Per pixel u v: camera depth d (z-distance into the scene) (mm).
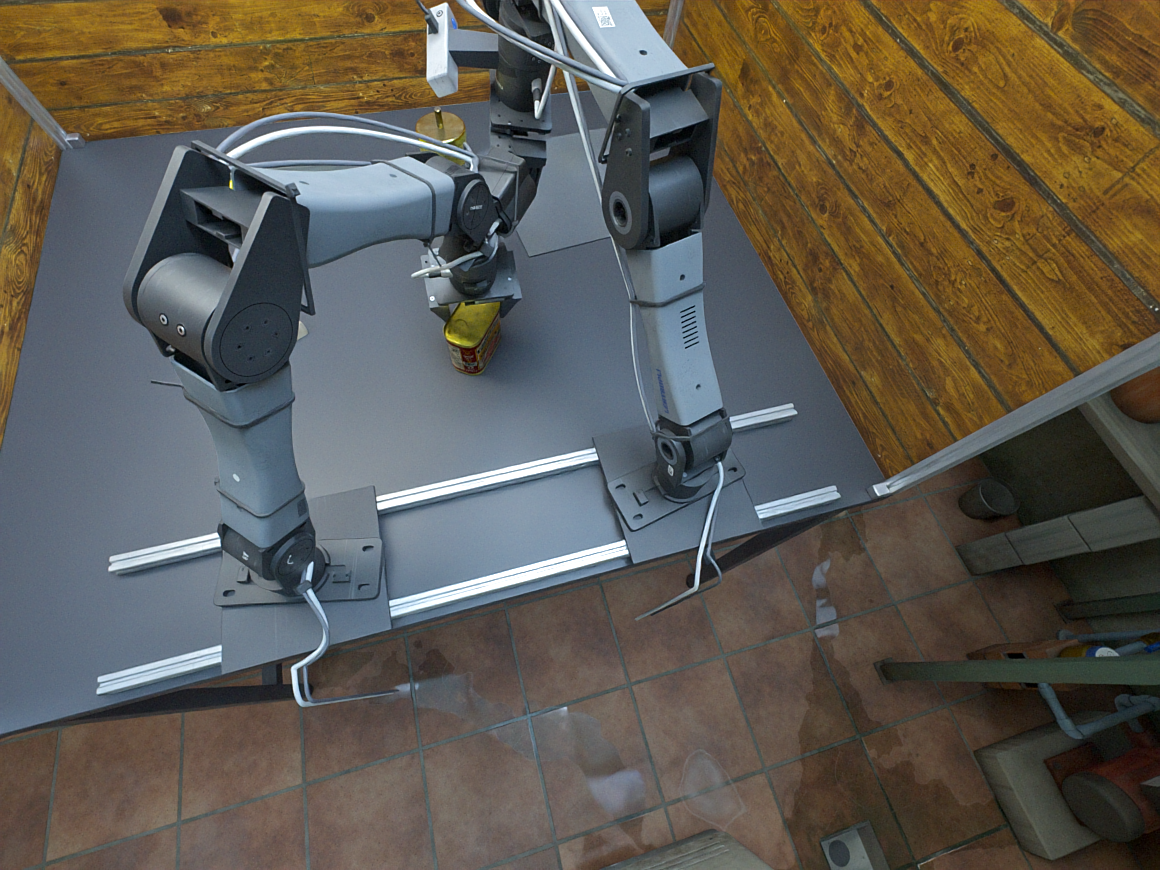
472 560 654
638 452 706
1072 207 457
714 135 411
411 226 418
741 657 1477
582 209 938
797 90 744
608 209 465
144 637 592
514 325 818
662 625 1501
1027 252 500
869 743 1402
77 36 806
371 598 593
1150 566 1402
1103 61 416
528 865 1241
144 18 808
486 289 641
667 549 649
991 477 1785
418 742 1338
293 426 718
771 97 800
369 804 1273
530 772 1323
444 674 1409
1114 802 1143
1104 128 425
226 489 444
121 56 843
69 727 1303
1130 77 403
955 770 1386
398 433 724
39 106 867
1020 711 1461
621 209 458
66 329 763
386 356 778
